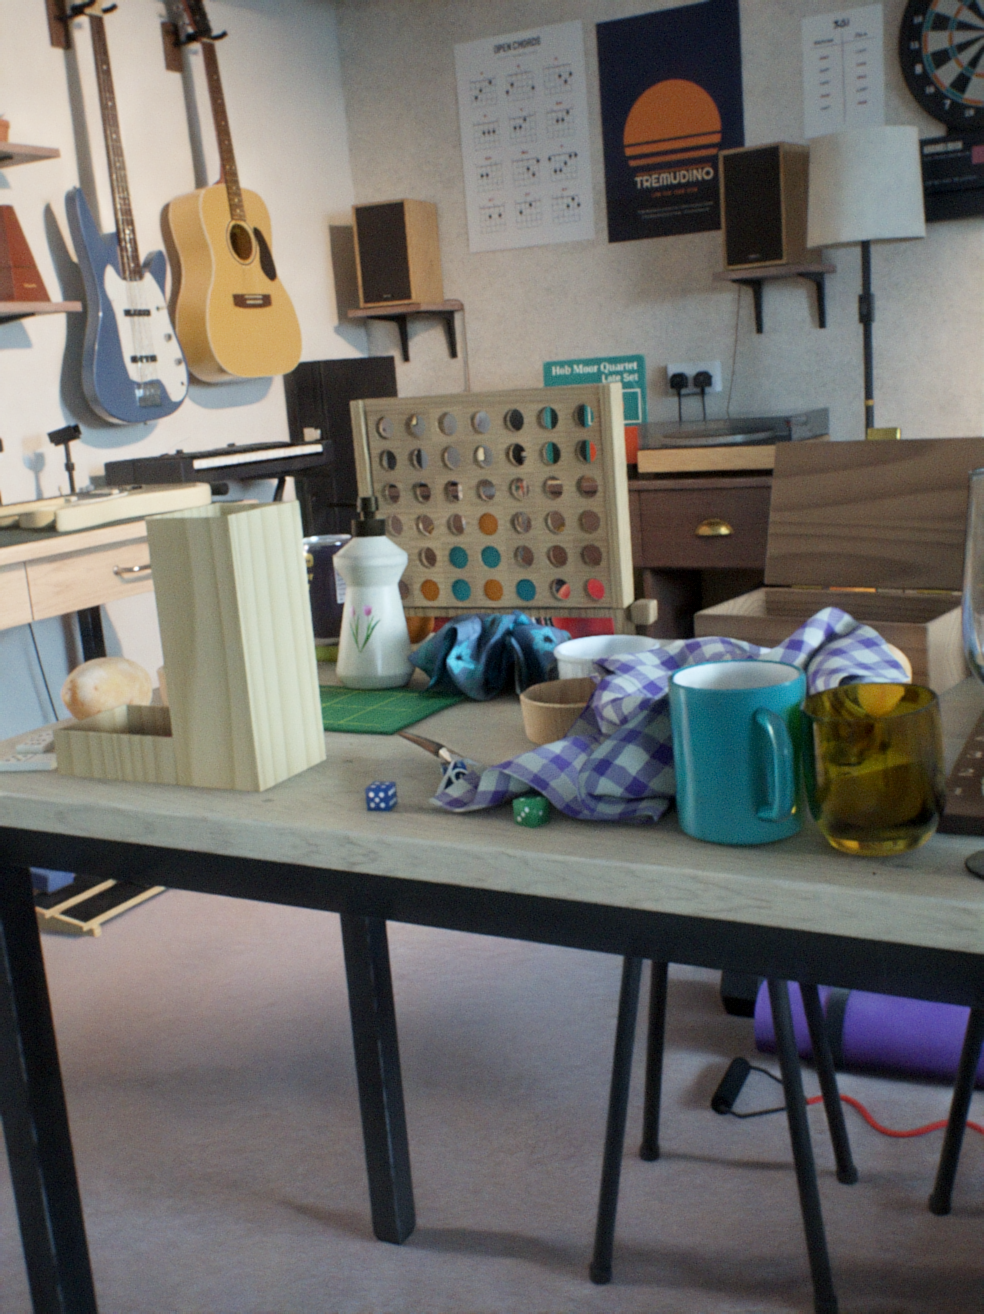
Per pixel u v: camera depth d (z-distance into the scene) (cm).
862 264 342.2
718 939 83.8
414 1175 184.9
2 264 306.1
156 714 114.8
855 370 378.8
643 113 390.8
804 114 370.4
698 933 84.3
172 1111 205.9
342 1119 200.0
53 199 334.9
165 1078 215.9
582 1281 161.0
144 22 359.3
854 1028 197.9
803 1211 152.1
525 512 129.8
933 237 362.0
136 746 105.4
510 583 132.1
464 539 133.1
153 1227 177.8
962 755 92.4
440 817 92.2
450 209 426.2
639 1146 184.6
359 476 135.7
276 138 407.4
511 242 418.4
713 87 380.1
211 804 99.0
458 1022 226.7
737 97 377.6
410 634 147.6
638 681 105.2
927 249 363.3
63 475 340.6
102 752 107.1
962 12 344.2
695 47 380.1
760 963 82.8
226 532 97.2
